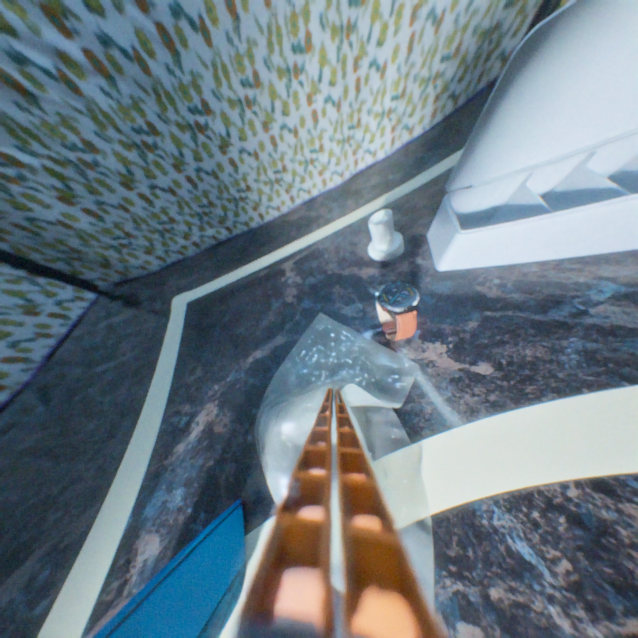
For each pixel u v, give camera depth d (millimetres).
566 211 207
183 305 430
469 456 174
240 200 491
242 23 346
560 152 249
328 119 444
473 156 248
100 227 461
